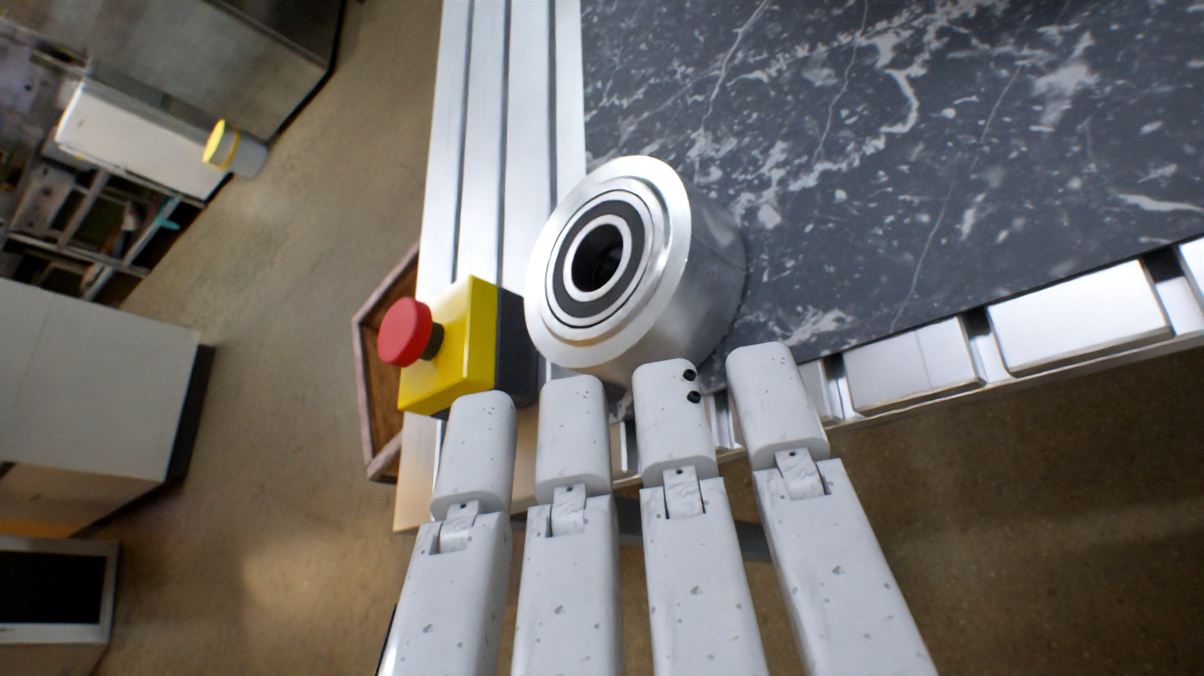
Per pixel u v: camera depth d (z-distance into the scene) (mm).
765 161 336
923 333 259
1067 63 250
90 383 3028
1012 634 832
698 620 92
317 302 2731
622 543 618
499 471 128
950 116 275
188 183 4416
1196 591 732
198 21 3187
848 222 293
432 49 2706
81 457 2913
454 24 667
